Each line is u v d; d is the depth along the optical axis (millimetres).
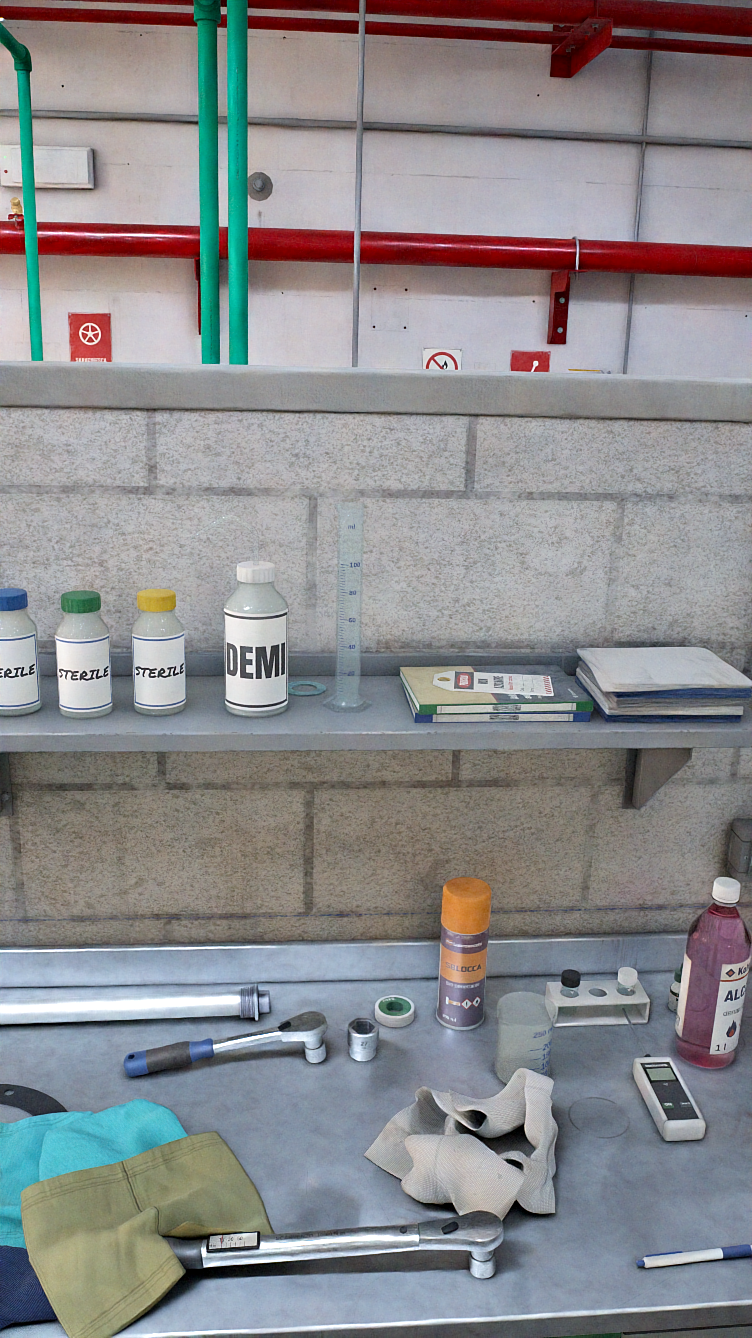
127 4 3857
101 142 3982
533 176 4142
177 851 1527
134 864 1527
